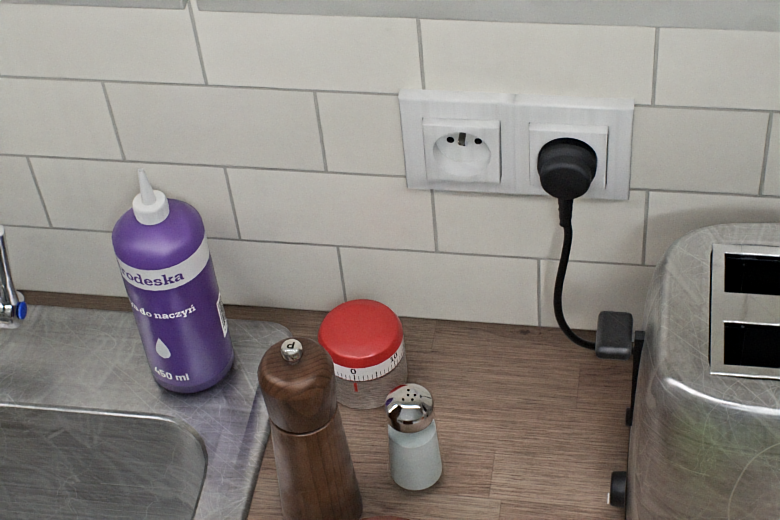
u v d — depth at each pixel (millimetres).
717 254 917
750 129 965
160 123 1045
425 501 1036
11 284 1095
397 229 1085
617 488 975
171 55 998
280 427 936
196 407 1106
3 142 1084
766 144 972
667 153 991
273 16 960
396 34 955
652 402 875
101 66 1015
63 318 1177
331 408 934
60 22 992
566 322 1129
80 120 1055
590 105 961
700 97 953
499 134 986
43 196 1120
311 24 960
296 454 949
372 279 1128
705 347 868
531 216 1053
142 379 1129
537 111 969
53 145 1078
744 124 963
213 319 1076
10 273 1088
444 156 1019
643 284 1085
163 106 1033
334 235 1100
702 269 911
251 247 1124
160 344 1073
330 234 1100
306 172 1057
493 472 1049
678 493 900
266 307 1173
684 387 851
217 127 1039
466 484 1043
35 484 1186
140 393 1119
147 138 1058
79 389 1127
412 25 947
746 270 926
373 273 1123
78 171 1094
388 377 1076
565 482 1038
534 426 1074
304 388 906
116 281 1178
